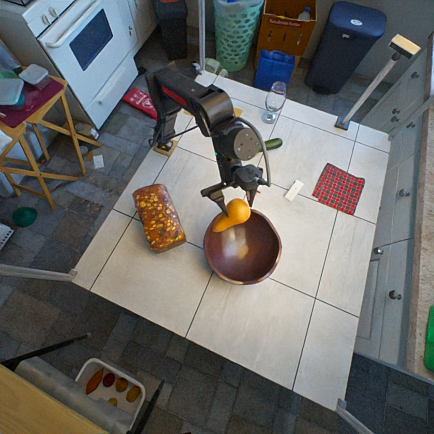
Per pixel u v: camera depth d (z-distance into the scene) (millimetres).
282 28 1974
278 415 1366
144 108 2102
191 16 2511
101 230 877
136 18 2091
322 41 1926
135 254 849
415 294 769
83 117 1907
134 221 894
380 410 1391
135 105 2119
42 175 1536
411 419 1380
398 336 804
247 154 442
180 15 1985
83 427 724
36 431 717
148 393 1383
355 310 806
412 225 926
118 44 1872
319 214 930
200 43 1050
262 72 2131
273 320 786
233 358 742
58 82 1374
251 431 1335
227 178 521
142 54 2403
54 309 1528
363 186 969
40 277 652
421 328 720
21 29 1276
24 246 1667
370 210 943
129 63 2084
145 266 835
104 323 1508
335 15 1776
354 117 2196
